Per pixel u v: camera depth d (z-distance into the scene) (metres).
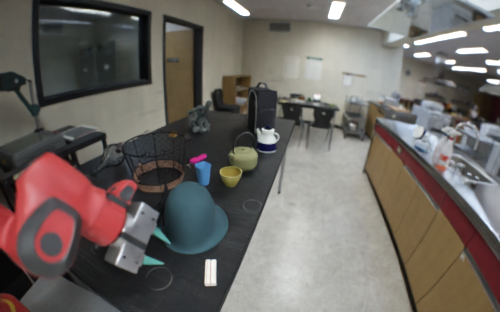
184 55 3.410
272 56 5.158
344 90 4.950
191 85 3.589
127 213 0.324
